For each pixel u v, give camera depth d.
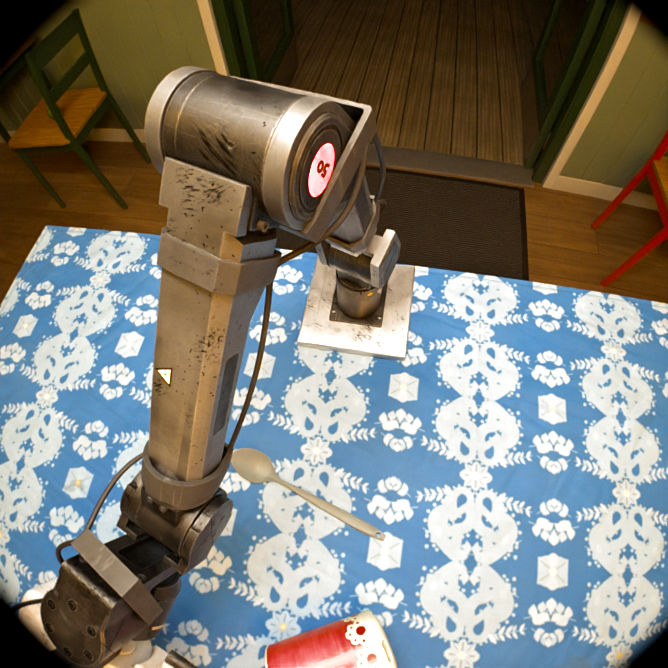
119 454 0.498
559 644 0.393
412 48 2.478
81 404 0.528
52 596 0.210
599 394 0.525
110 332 0.577
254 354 0.559
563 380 0.535
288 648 0.354
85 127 1.536
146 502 0.265
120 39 1.518
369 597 0.425
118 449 0.501
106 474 0.486
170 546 0.266
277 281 0.612
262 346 0.250
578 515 0.457
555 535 0.448
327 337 0.551
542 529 0.452
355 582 0.432
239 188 0.162
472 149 2.013
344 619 0.383
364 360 0.552
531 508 0.463
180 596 0.424
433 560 0.441
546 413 0.515
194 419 0.222
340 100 0.190
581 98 1.454
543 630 0.402
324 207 0.194
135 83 1.735
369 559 0.443
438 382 0.537
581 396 0.524
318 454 0.497
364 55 2.438
